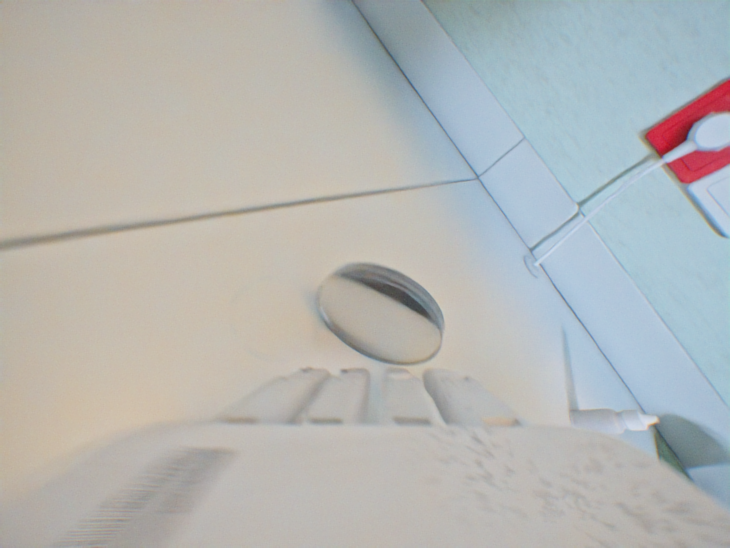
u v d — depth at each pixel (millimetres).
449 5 437
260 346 144
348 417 62
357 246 222
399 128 379
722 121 282
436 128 470
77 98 148
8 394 92
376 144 319
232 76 229
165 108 177
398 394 77
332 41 382
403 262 247
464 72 436
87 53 163
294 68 291
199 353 127
